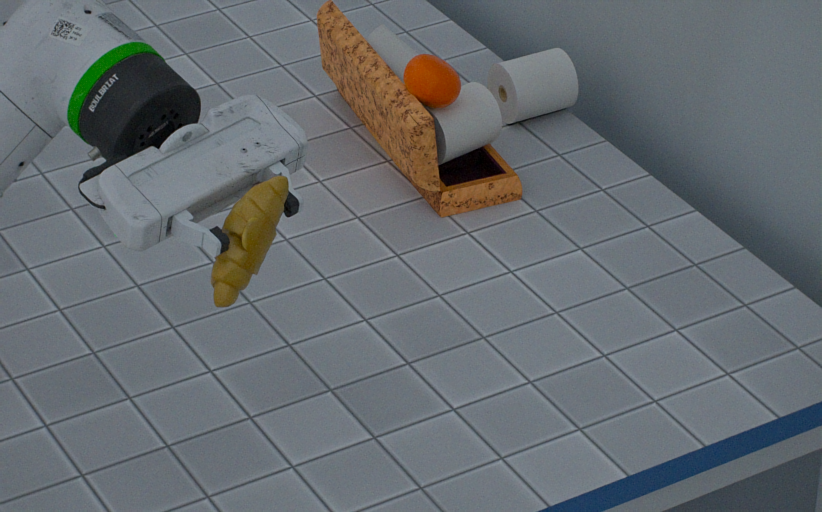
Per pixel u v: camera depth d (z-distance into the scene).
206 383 2.218
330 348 2.266
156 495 2.075
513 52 2.862
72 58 2.052
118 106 2.024
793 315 2.310
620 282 2.362
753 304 2.327
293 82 2.721
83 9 2.080
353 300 2.336
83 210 2.483
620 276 2.371
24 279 2.371
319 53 2.782
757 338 2.277
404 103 2.440
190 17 2.863
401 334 2.286
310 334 2.286
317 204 2.491
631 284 2.359
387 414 2.175
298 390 2.208
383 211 2.479
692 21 2.495
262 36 2.820
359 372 2.232
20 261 2.400
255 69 2.749
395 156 2.488
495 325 2.298
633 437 2.144
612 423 2.162
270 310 2.322
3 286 2.360
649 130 2.633
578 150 2.586
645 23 2.578
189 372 2.233
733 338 2.277
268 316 2.313
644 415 2.172
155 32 2.830
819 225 2.392
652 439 2.141
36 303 2.334
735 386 2.210
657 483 2.122
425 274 2.376
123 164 2.001
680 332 2.286
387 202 2.494
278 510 2.057
